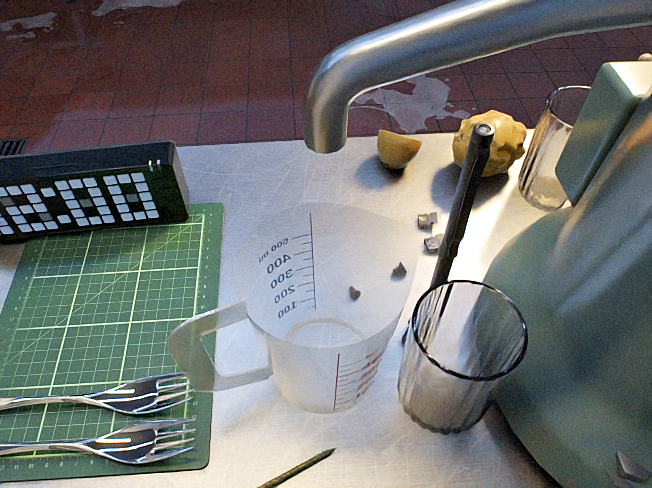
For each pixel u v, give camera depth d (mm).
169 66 1880
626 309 257
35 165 411
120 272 431
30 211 431
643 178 237
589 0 146
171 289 420
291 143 539
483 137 270
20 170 408
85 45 1977
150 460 327
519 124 479
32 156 419
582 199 316
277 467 335
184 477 331
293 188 497
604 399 289
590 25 152
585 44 1988
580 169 360
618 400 282
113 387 367
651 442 276
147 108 1720
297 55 1924
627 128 270
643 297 245
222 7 2164
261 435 348
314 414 358
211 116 1691
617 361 273
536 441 316
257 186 499
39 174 405
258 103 1735
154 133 1636
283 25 2066
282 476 327
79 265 435
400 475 332
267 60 1903
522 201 487
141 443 339
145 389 362
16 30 2058
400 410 360
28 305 410
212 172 511
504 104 1736
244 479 330
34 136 1630
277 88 1790
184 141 1611
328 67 163
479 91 1783
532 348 327
